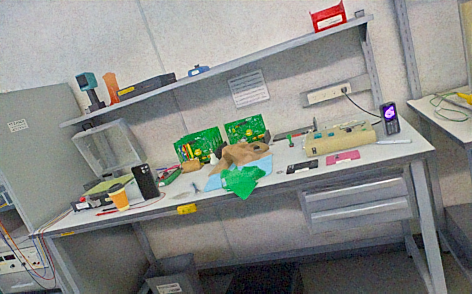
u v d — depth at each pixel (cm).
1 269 193.1
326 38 171.0
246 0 174.4
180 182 163.4
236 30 180.8
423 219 116.8
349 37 168.2
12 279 193.8
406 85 169.1
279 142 174.6
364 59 169.9
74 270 175.4
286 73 181.9
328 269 205.9
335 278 196.0
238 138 191.7
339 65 173.9
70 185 197.4
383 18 161.7
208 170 167.7
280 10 172.0
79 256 191.5
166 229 238.6
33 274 173.1
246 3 174.9
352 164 113.0
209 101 198.3
